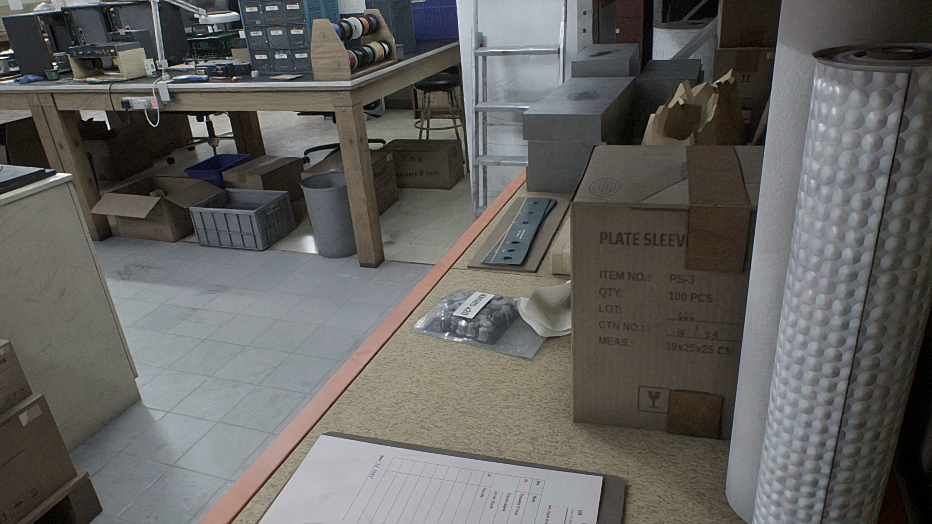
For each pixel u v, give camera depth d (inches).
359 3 121.34
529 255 42.33
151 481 71.37
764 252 18.48
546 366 31.10
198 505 67.57
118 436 78.98
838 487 16.01
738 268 22.48
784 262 17.87
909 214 12.99
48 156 135.01
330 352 92.71
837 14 14.93
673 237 22.79
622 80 61.33
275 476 25.68
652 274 23.55
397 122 224.89
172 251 132.24
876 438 15.35
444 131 207.84
